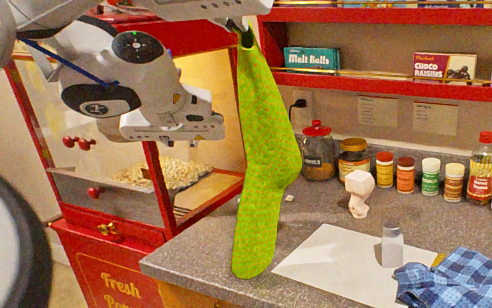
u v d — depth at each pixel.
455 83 0.975
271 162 0.735
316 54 1.086
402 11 0.926
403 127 1.184
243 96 0.655
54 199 2.112
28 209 0.123
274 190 0.790
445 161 1.156
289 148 0.736
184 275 0.833
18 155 2.067
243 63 0.616
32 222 0.120
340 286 0.793
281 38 1.168
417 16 0.918
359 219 1.024
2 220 0.110
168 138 0.856
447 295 0.718
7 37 0.231
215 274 0.833
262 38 1.095
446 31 1.019
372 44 1.106
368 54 1.122
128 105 0.672
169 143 0.896
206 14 0.571
